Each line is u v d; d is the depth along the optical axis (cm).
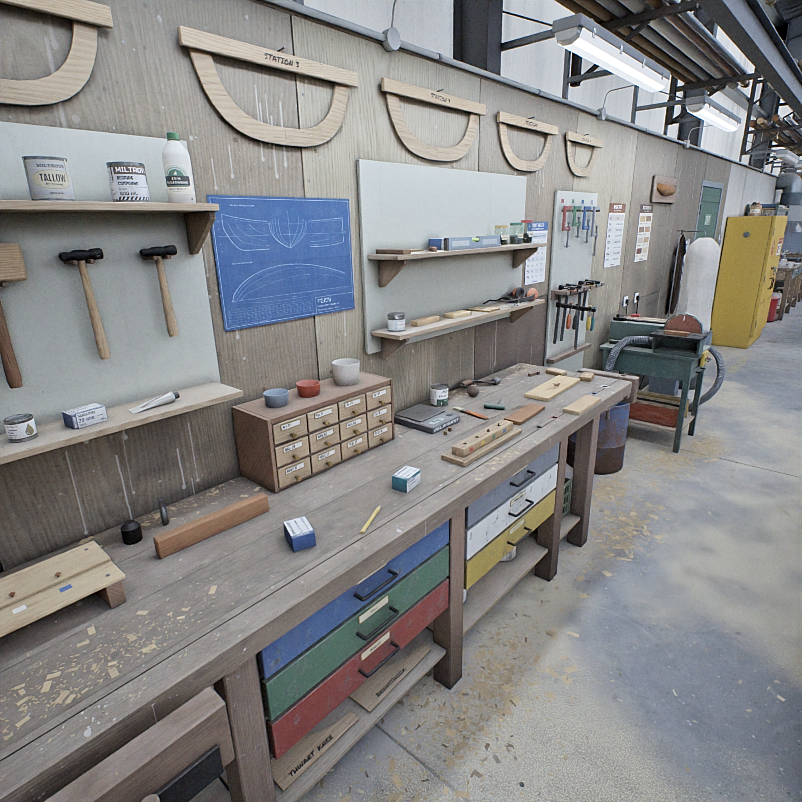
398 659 192.6
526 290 322.9
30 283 129.4
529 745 179.5
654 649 218.4
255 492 175.1
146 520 159.7
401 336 213.3
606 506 328.7
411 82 215.9
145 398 156.1
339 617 142.1
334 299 206.8
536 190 308.6
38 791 86.3
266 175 174.5
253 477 181.2
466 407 251.7
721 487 348.6
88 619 119.3
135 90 140.4
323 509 163.5
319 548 143.7
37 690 101.0
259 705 126.1
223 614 119.8
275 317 187.5
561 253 344.4
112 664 106.6
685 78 440.3
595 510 324.5
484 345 298.5
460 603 193.7
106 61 134.2
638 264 467.6
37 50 123.3
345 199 201.2
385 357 230.0
